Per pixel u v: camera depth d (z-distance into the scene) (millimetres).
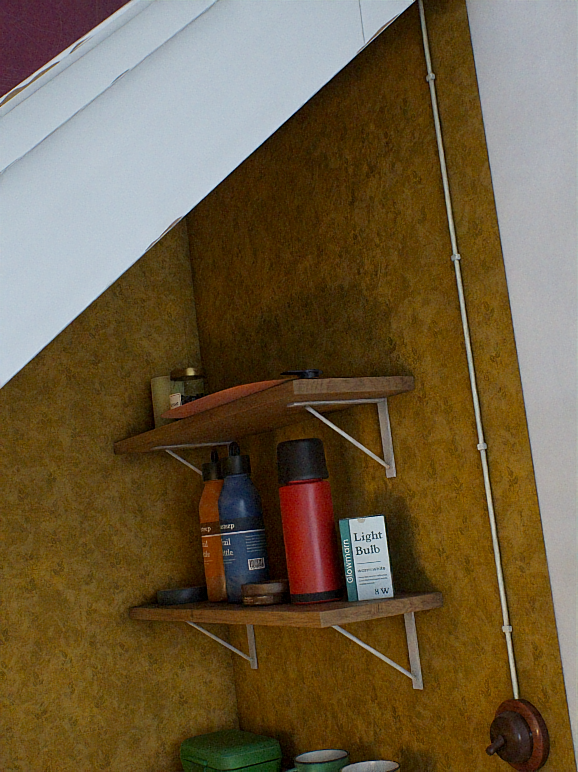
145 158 1046
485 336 1337
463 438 1381
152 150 1052
